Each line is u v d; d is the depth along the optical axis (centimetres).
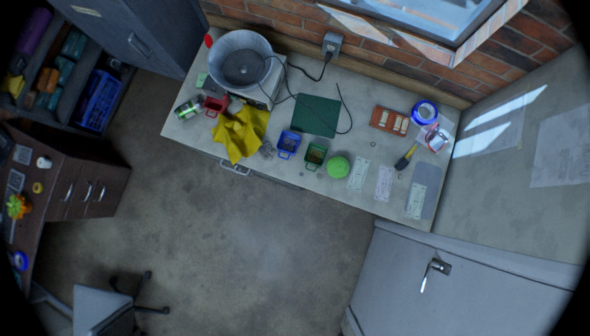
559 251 52.3
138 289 185.5
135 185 207.0
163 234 201.2
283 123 121.8
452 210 106.1
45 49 130.0
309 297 194.5
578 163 54.3
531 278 59.0
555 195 59.3
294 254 199.3
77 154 162.2
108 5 86.6
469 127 114.4
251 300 194.1
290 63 126.3
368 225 202.5
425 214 115.4
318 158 118.6
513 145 81.9
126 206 204.4
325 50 112.0
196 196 205.8
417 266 120.2
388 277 146.4
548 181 63.0
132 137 213.0
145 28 97.0
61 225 201.5
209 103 121.8
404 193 117.0
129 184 207.1
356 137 120.8
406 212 115.5
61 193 142.5
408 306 113.7
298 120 121.7
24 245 127.7
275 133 121.1
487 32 78.6
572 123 59.3
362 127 121.5
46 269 195.5
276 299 194.2
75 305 148.9
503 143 87.5
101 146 211.8
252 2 104.4
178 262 198.1
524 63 80.3
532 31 67.1
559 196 57.8
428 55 100.2
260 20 115.0
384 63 113.9
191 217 203.3
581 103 57.1
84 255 198.1
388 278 145.9
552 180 61.7
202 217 203.3
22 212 121.5
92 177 165.0
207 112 117.8
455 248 95.0
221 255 199.0
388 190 117.1
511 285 64.9
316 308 193.2
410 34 101.6
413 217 115.1
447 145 120.3
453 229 100.6
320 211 204.1
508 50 78.5
